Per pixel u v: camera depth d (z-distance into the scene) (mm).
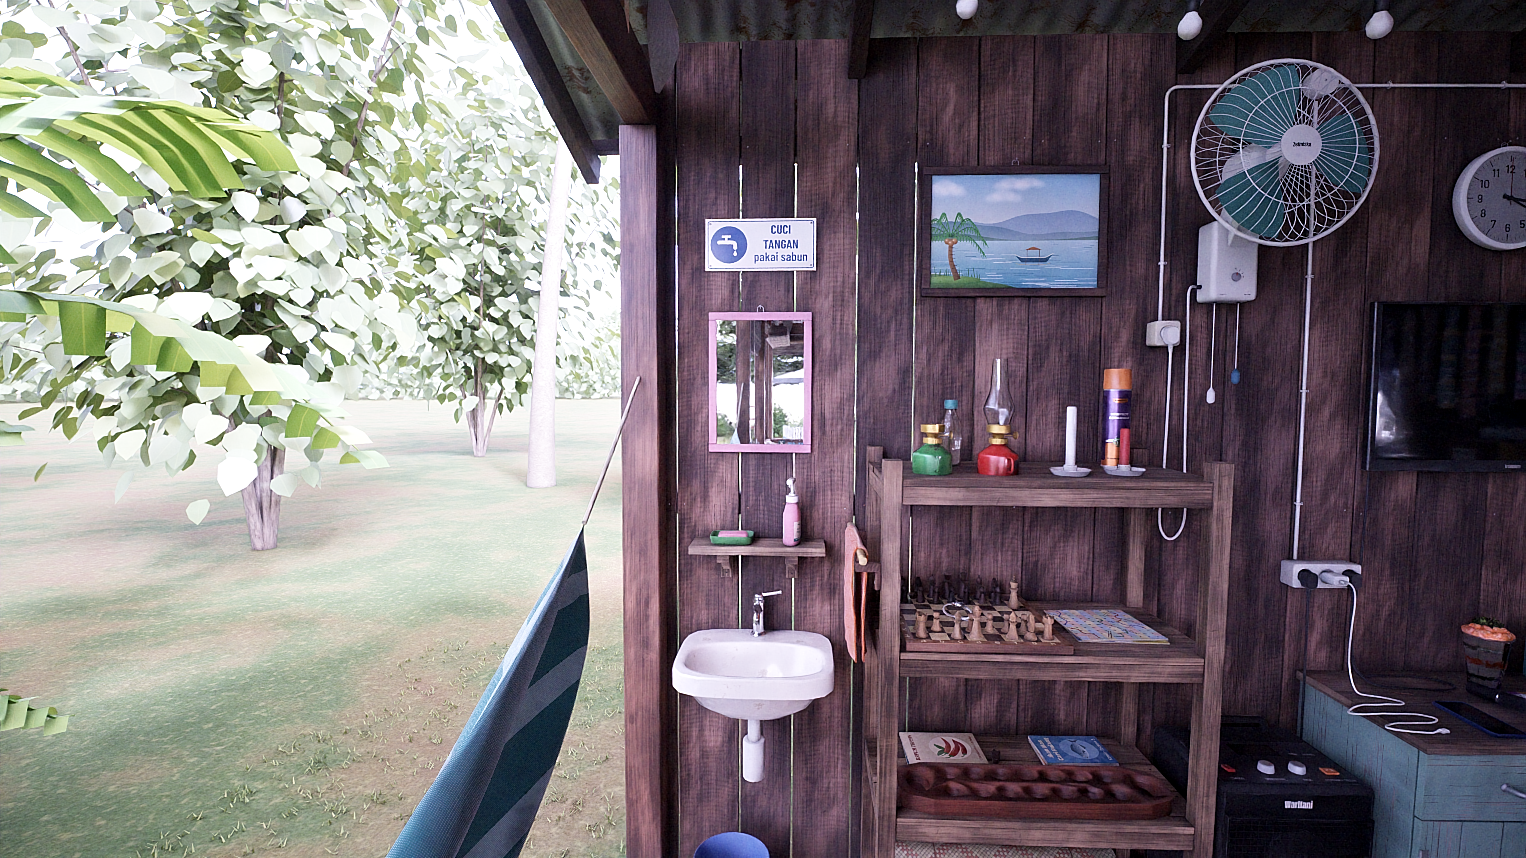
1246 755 1533
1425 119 1639
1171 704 1765
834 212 1743
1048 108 1695
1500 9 1597
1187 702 1762
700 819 1863
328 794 2327
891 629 1412
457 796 602
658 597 1730
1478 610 1705
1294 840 1401
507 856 873
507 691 756
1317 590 1724
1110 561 1753
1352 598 1658
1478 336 1596
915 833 1440
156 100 1522
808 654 1689
